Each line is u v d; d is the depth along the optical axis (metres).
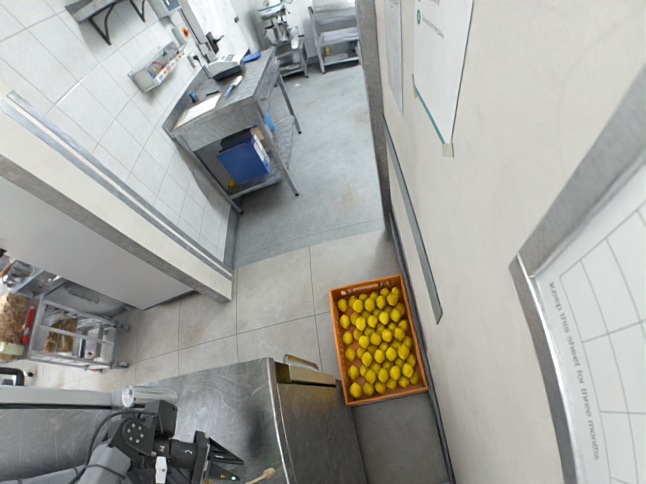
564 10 0.058
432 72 0.235
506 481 0.332
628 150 0.064
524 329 0.217
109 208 0.586
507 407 0.292
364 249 1.649
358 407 1.408
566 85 0.085
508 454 0.310
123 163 0.619
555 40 0.074
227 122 0.996
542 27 0.075
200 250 1.254
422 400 1.420
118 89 0.489
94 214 0.518
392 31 0.325
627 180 0.074
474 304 0.346
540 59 0.090
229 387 0.553
